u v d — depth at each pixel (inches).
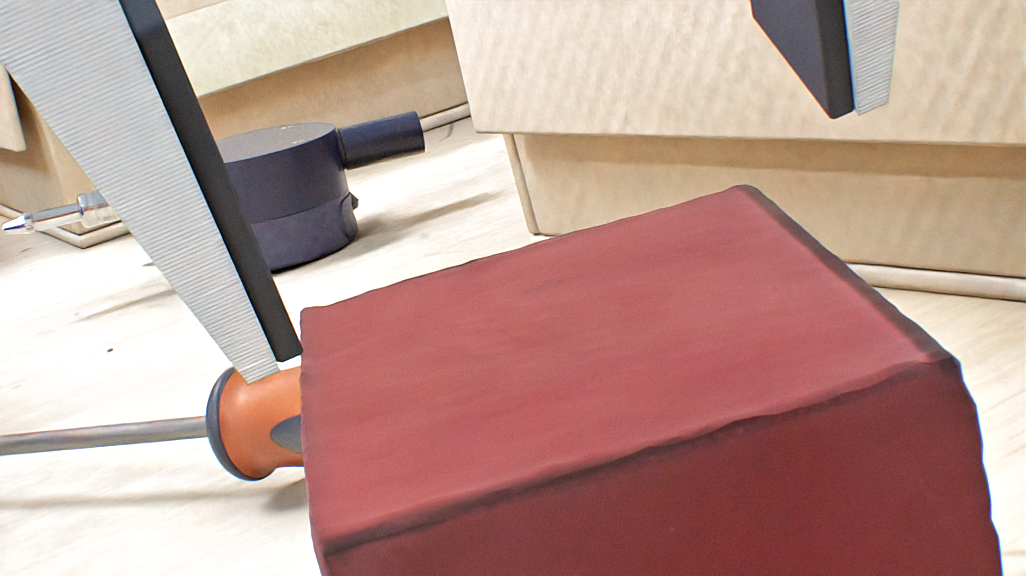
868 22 5.66
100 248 22.66
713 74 14.14
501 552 6.11
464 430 6.70
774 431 6.09
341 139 19.63
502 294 8.23
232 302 5.52
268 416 12.61
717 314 7.16
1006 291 12.88
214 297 5.48
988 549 6.21
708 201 8.81
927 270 13.49
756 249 7.85
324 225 19.23
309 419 7.25
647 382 6.65
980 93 12.07
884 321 6.60
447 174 21.54
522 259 8.70
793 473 6.13
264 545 12.30
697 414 6.24
